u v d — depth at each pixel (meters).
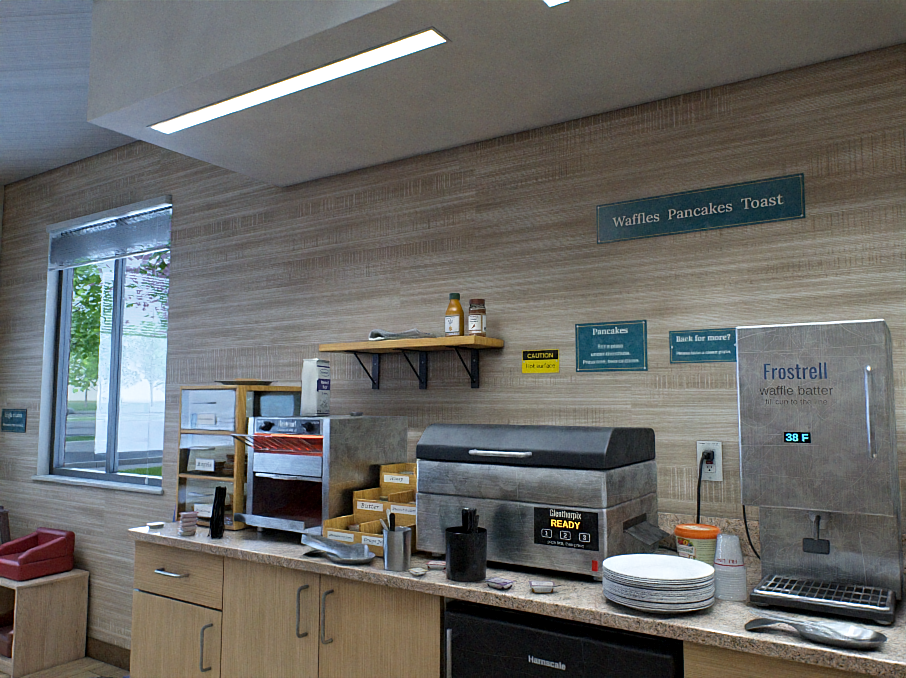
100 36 2.439
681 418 2.150
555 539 1.743
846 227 1.944
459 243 2.643
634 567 1.594
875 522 1.549
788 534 1.641
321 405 2.418
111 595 3.677
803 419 1.471
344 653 1.879
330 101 2.276
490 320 2.545
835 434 1.437
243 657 2.087
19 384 4.359
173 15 2.211
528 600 1.566
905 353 1.847
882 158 1.909
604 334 2.302
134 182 3.839
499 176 2.568
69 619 3.671
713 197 2.144
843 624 1.334
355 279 2.913
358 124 2.465
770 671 1.319
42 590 3.567
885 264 1.887
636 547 1.840
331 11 1.829
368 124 2.465
